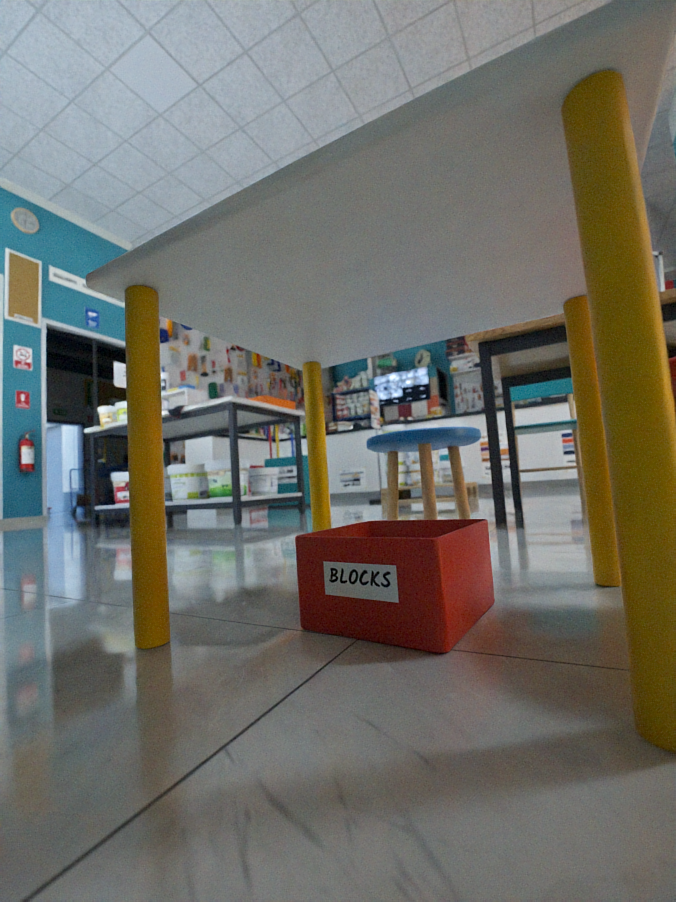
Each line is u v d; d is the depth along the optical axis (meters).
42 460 5.080
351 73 3.975
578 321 0.643
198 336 7.595
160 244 0.450
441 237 0.466
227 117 4.364
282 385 9.808
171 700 0.358
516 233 0.466
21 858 0.199
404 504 3.432
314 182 0.368
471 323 0.734
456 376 10.885
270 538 1.586
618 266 0.267
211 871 0.189
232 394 8.256
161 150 4.722
